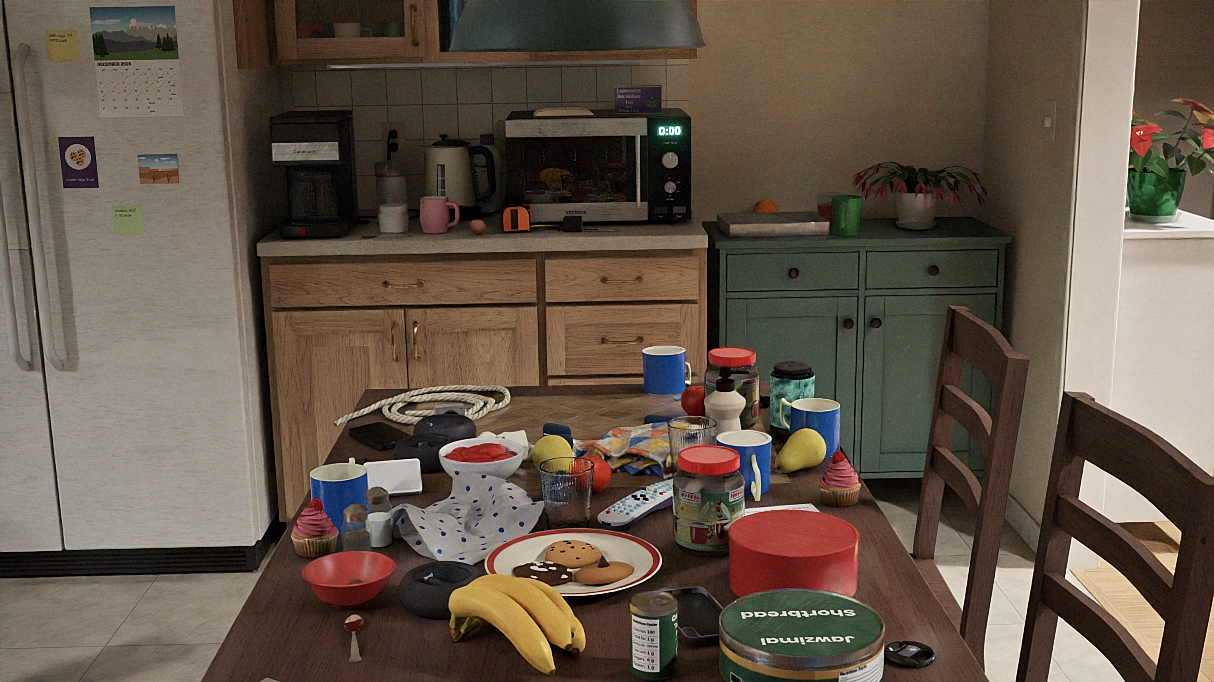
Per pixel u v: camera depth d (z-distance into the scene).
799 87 4.299
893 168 4.364
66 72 3.461
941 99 4.318
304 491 3.897
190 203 3.543
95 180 3.523
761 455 2.159
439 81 4.260
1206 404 3.775
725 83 4.291
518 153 3.857
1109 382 3.666
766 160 4.348
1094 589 3.641
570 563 1.883
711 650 1.641
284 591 1.832
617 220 3.907
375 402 2.743
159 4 3.429
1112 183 3.544
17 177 3.518
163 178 3.526
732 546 1.794
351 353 3.811
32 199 3.469
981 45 4.283
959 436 4.138
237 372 3.648
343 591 1.736
